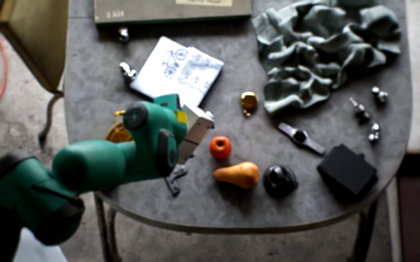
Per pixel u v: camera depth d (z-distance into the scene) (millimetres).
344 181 2713
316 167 2765
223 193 2739
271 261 3449
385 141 2791
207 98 2840
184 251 3463
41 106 3659
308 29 2910
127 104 2835
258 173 2717
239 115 2821
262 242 3473
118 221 3502
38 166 2082
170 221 2711
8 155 2079
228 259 3452
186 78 2849
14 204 2054
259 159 2774
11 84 3691
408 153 3054
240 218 2713
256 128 2807
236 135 2800
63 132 3623
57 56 3134
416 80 3197
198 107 2830
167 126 2410
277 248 3465
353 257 3177
